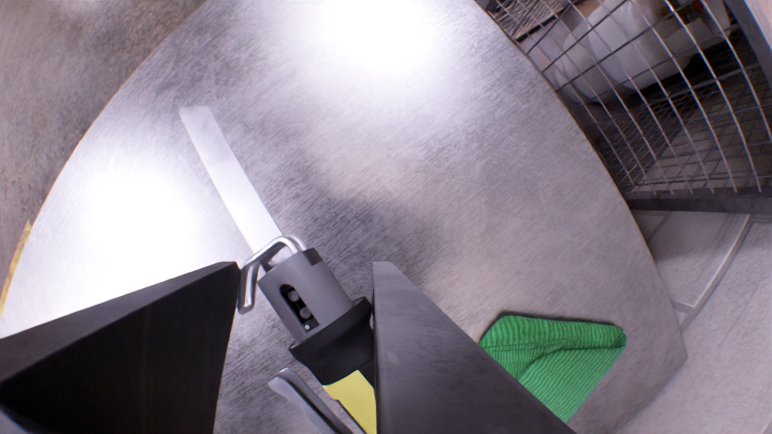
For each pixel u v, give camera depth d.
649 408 0.243
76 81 1.131
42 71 1.132
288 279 0.101
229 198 0.114
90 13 1.112
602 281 0.230
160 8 1.108
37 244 0.241
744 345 0.182
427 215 0.231
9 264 1.194
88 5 1.109
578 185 0.227
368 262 0.233
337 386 0.098
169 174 0.233
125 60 1.122
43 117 1.144
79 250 0.239
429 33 0.224
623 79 0.760
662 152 0.692
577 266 0.230
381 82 0.227
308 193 0.232
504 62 0.224
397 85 0.227
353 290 0.234
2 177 1.170
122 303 0.056
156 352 0.059
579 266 0.230
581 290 0.231
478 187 0.229
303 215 0.232
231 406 0.241
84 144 0.234
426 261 0.232
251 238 0.113
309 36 0.226
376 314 0.060
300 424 0.240
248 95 0.229
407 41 0.225
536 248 0.230
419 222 0.231
